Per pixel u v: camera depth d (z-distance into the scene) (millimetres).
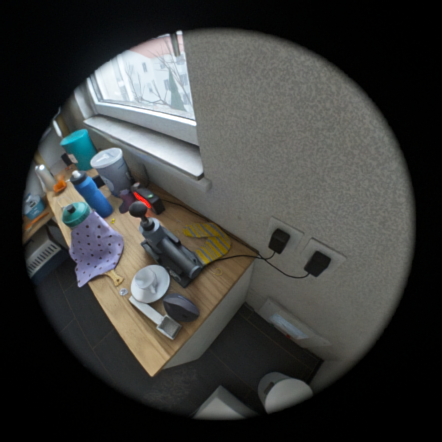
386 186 205
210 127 359
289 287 593
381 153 186
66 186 895
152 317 437
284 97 225
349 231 293
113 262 558
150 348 412
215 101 306
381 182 207
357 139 198
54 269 1455
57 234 1362
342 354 661
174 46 295
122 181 724
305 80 192
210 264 549
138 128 739
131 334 434
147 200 649
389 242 247
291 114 236
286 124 251
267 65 208
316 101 202
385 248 259
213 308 470
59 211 767
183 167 510
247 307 1183
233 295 659
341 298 429
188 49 259
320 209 309
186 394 882
